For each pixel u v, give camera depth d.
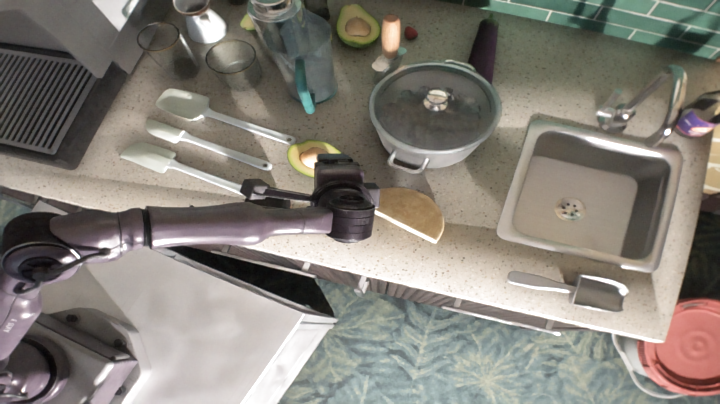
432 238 0.898
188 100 1.025
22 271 0.523
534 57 0.989
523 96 0.972
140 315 1.011
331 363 1.766
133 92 1.059
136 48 1.041
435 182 0.949
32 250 0.513
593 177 1.055
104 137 1.041
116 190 1.010
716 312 1.445
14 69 1.016
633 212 1.022
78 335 0.900
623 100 0.949
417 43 1.021
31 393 0.763
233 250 1.438
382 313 1.789
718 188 1.561
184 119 1.031
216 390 0.961
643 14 0.891
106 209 1.002
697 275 1.700
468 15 1.026
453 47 1.011
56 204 1.465
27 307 0.587
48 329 0.851
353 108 1.000
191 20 1.007
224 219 0.568
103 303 1.024
